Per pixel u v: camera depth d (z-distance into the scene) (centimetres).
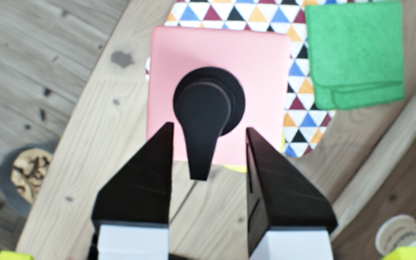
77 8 118.9
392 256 11.2
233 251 46.8
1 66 124.2
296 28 38.0
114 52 39.0
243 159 18.4
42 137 132.8
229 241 46.3
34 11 118.6
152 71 18.0
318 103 40.3
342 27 37.2
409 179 44.1
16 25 119.9
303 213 11.2
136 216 10.5
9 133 132.1
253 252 12.7
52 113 130.0
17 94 127.6
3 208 142.1
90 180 43.6
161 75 17.9
